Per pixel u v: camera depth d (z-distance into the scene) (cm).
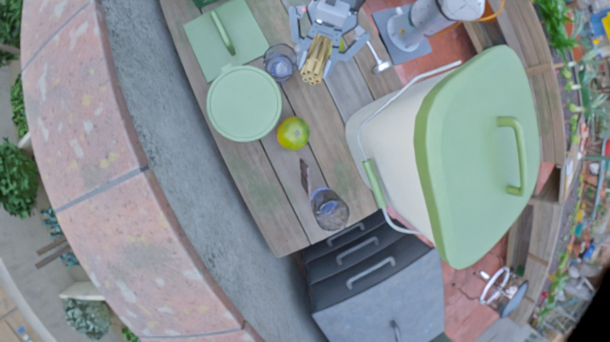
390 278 44.1
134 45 38.8
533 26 54.3
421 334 41.9
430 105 20.1
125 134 26.0
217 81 44.2
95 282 25.1
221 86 44.3
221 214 45.5
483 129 18.8
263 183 56.1
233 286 32.1
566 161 45.6
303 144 51.4
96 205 25.7
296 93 56.8
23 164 568.4
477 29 111.0
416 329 42.2
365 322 43.3
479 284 118.5
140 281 25.0
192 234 30.7
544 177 120.0
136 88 34.3
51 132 26.3
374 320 43.3
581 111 45.4
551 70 49.8
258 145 56.5
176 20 58.4
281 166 56.2
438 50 129.9
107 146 26.0
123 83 30.5
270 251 64.5
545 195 65.2
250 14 57.1
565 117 50.0
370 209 55.1
